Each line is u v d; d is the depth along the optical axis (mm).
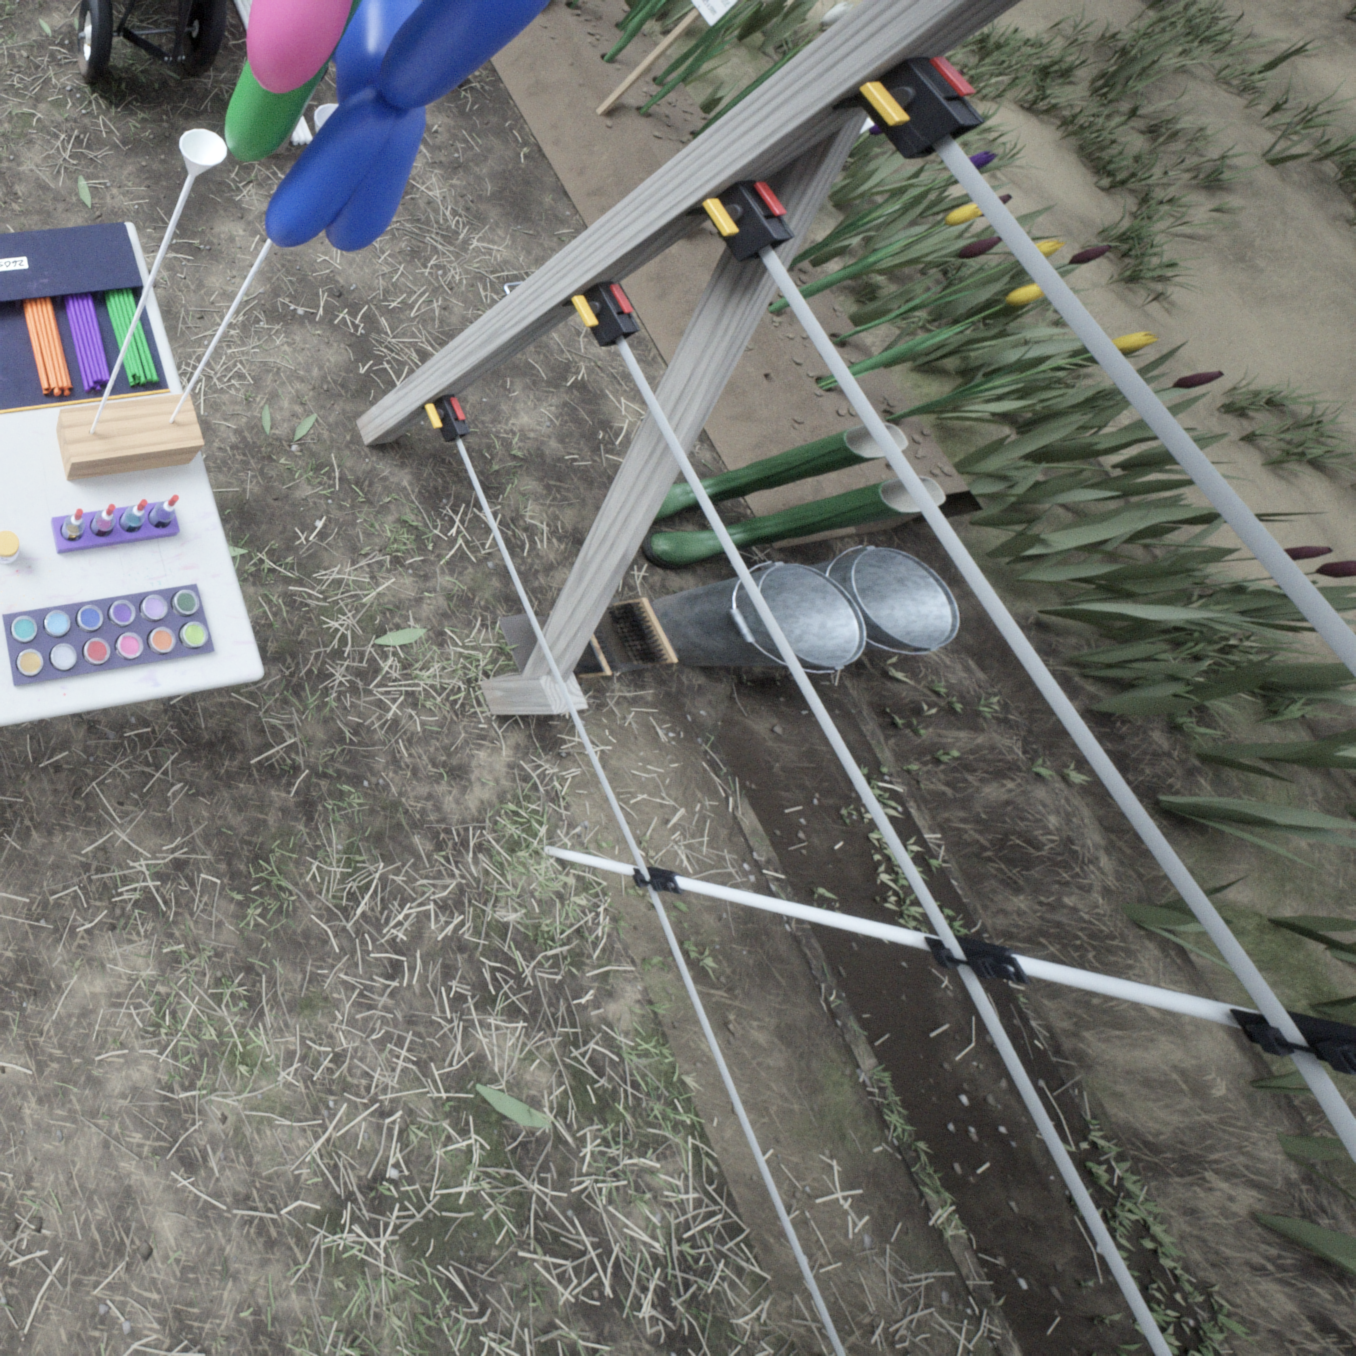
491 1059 1197
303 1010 1208
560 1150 1156
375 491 1581
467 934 1262
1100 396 1521
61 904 1247
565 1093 1186
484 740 1392
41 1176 1107
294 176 344
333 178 330
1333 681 1330
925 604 1320
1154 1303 1060
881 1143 1115
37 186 1854
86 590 695
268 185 1901
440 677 1434
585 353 1754
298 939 1247
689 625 1399
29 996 1194
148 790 1324
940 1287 1054
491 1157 1148
